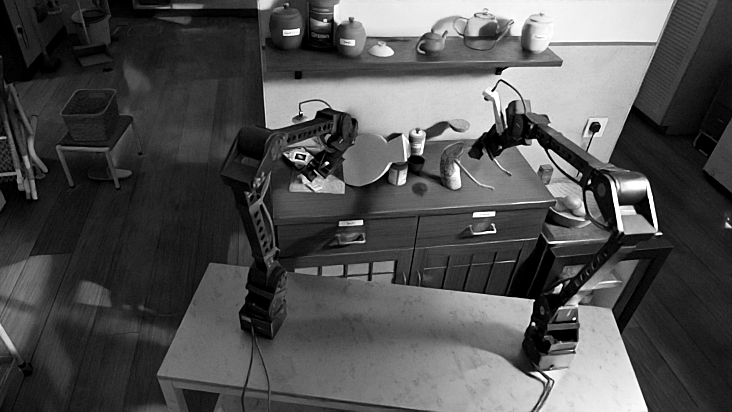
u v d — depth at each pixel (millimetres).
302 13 1532
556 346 1241
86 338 2089
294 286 1476
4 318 2144
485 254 1771
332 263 1666
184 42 4662
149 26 4945
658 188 3171
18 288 2277
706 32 3235
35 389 1897
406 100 1777
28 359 1995
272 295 1263
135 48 4499
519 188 1680
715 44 3303
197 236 2611
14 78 3867
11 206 2722
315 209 1539
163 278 2372
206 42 4686
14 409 1830
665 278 2539
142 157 3152
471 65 1496
